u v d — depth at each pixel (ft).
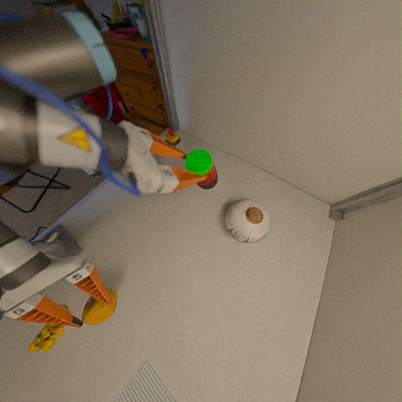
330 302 1.255
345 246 1.448
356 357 0.882
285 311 1.319
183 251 1.581
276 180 2.089
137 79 3.825
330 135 1.278
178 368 1.116
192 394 1.044
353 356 0.898
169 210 1.821
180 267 1.500
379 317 0.895
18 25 0.340
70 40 0.394
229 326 1.260
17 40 0.341
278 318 1.292
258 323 1.273
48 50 0.377
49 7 3.582
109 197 1.894
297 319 1.289
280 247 1.618
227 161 2.249
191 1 1.095
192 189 1.981
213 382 1.079
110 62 0.486
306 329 1.251
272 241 1.651
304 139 1.452
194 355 1.158
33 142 0.307
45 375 1.067
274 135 1.623
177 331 1.236
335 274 1.372
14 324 1.215
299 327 1.259
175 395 1.038
